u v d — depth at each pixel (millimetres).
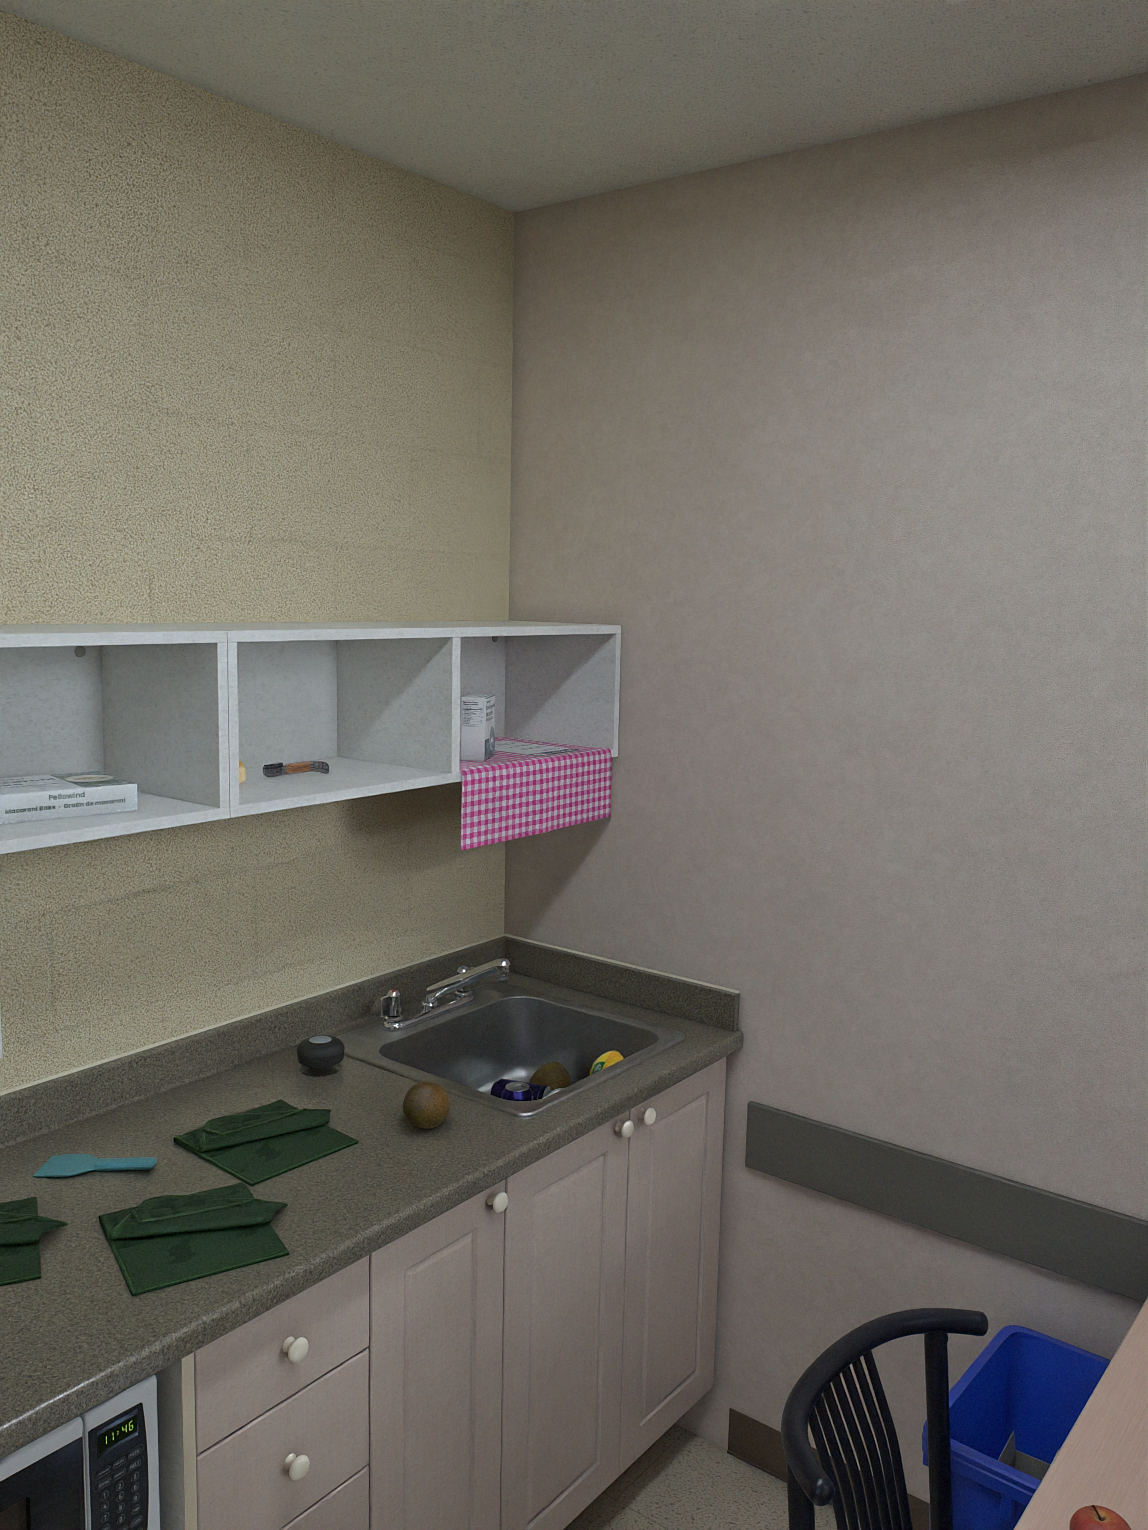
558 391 2615
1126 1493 1485
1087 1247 2082
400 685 2255
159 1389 1518
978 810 2143
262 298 2152
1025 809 2093
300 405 2240
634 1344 2316
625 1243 2262
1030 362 2021
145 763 1914
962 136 2055
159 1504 1505
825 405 2248
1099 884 2030
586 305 2550
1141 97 1886
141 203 1953
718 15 1724
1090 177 1940
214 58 1900
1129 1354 1760
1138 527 1944
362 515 2384
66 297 1870
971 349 2078
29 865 1912
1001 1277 2195
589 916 2694
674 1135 2359
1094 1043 2059
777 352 2296
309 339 2242
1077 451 1989
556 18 1743
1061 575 2022
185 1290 1526
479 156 2305
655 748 2547
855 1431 1625
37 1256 1586
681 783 2515
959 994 2195
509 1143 1951
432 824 2626
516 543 2724
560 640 2646
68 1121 1986
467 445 2598
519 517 2712
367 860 2485
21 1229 1622
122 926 2054
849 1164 2343
